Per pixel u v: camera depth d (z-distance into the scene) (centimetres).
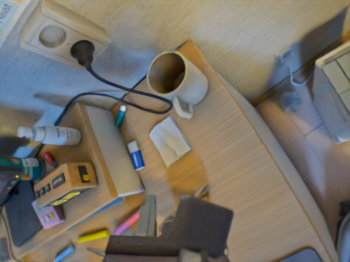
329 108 65.2
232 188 38.8
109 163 44.6
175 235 9.4
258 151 37.2
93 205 41.5
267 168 36.1
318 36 75.0
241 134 39.1
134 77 51.9
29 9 27.6
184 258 10.3
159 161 47.3
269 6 49.5
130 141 52.0
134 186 46.3
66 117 48.9
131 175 47.7
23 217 53.9
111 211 52.9
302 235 31.7
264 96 102.3
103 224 53.9
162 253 16.1
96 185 40.4
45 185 39.5
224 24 49.1
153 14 38.7
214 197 40.3
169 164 45.4
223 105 41.4
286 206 33.7
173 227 10.3
